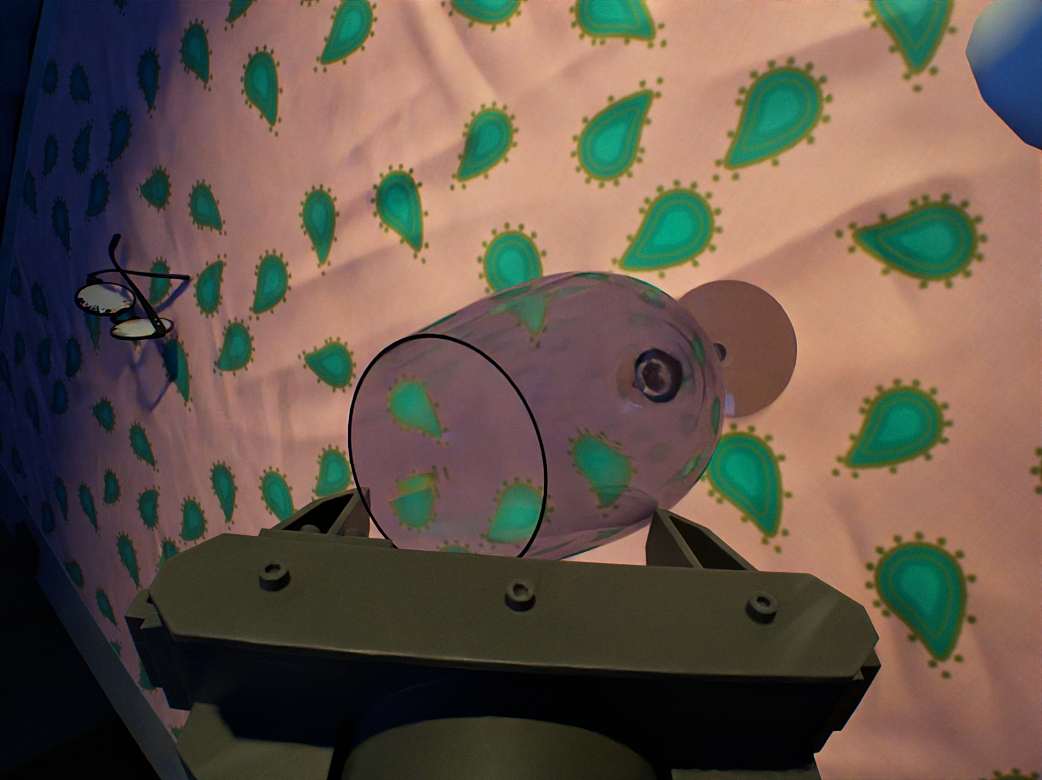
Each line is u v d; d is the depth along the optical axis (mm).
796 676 93
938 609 299
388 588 102
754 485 341
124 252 643
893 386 299
